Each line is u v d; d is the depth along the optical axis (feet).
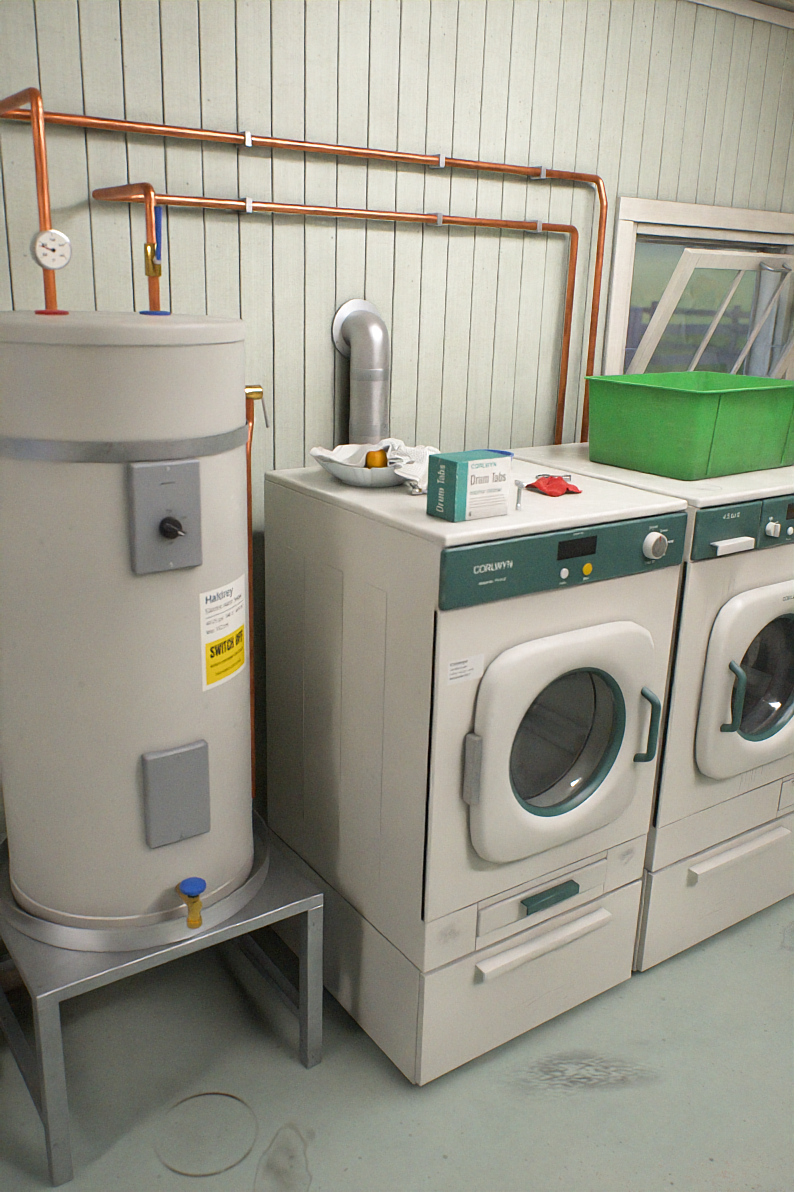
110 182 7.117
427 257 8.790
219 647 6.472
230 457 6.257
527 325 9.637
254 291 7.956
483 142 8.806
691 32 9.840
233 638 6.607
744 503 7.728
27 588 5.979
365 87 8.035
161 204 7.362
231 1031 7.980
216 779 6.702
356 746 7.369
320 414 8.594
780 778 9.171
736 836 9.021
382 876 7.339
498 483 6.570
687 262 9.694
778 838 9.185
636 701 7.366
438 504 6.535
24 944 6.586
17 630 6.113
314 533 7.411
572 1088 7.522
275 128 7.701
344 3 7.751
